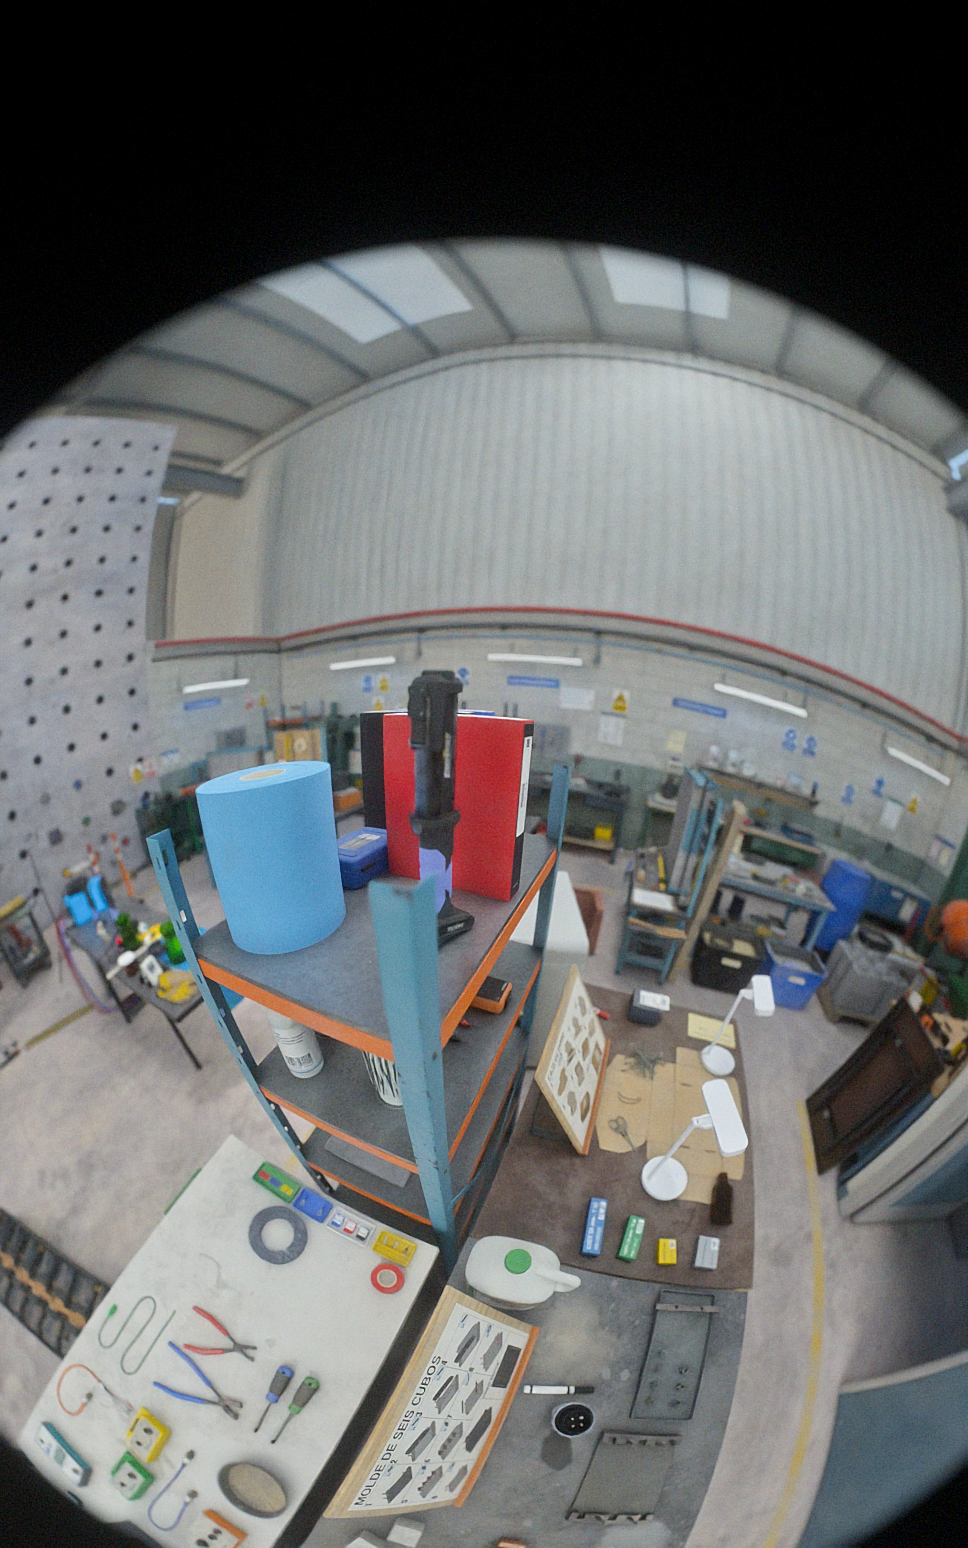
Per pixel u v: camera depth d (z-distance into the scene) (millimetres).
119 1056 1841
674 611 3515
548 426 2250
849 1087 1618
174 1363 324
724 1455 439
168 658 3377
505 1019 884
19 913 1968
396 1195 819
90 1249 838
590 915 3219
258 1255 618
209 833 412
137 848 4063
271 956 501
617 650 3995
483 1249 559
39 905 2725
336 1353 480
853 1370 551
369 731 731
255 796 389
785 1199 1453
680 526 2799
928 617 1911
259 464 2926
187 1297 478
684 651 3722
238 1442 221
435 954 366
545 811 5460
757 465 1778
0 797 1861
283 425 2308
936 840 3283
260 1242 648
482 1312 473
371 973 489
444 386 1877
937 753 2790
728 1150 662
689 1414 351
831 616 2719
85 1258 785
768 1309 992
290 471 3087
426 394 1998
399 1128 638
